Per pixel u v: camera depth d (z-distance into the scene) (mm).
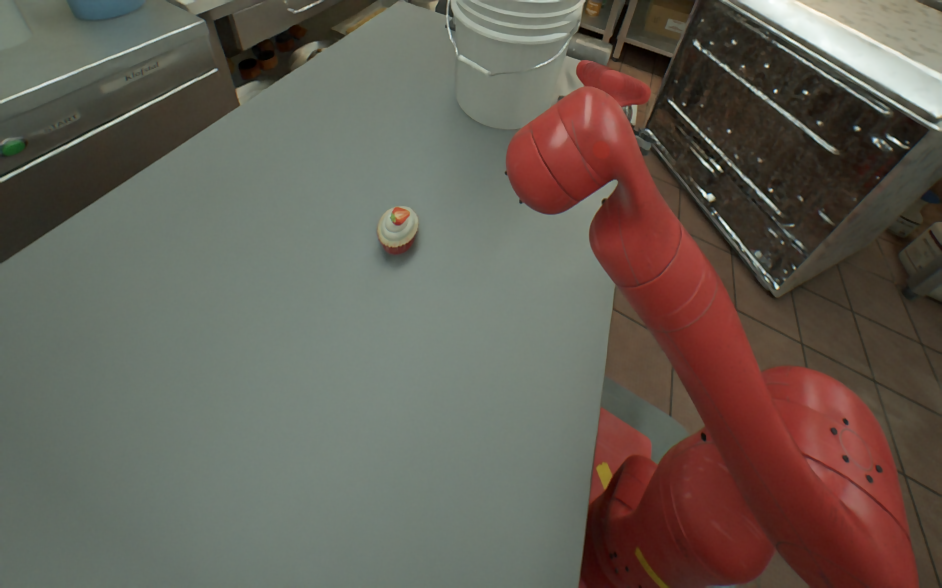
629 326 1185
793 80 1177
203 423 434
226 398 454
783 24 1190
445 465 430
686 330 254
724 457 266
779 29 1198
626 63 2429
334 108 864
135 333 493
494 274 608
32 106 633
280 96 875
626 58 2478
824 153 1110
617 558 474
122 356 473
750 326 1227
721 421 254
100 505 380
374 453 431
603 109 268
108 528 369
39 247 561
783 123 1215
